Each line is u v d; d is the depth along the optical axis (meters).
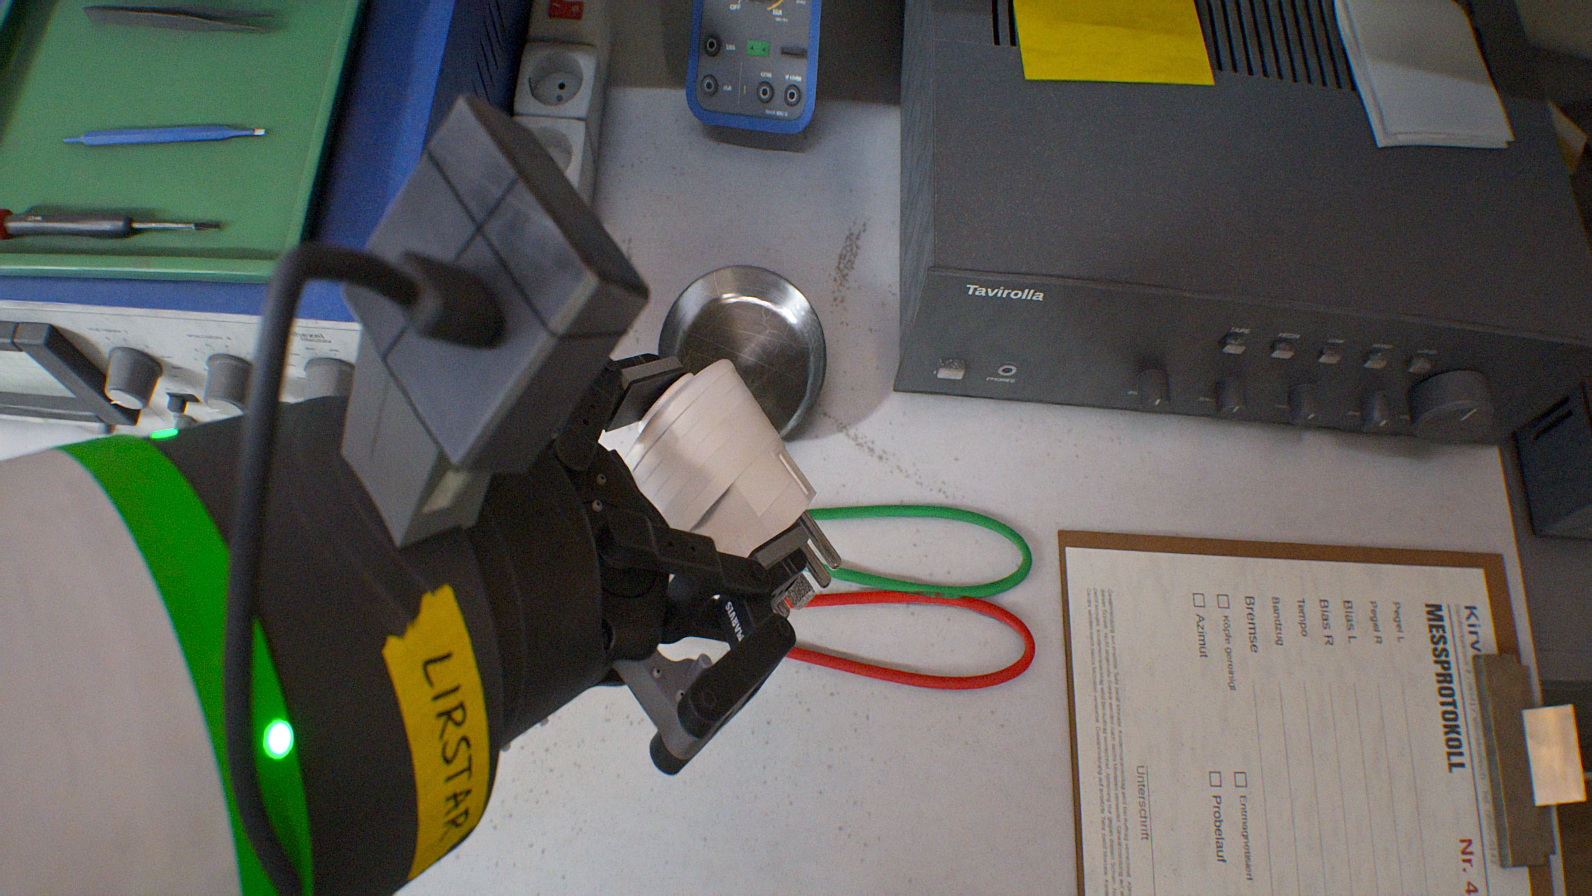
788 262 0.643
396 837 0.187
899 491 0.591
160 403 0.542
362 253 0.134
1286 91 0.539
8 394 0.539
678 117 0.680
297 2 0.514
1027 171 0.515
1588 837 0.788
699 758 0.537
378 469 0.186
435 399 0.167
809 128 0.679
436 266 0.153
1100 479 0.596
